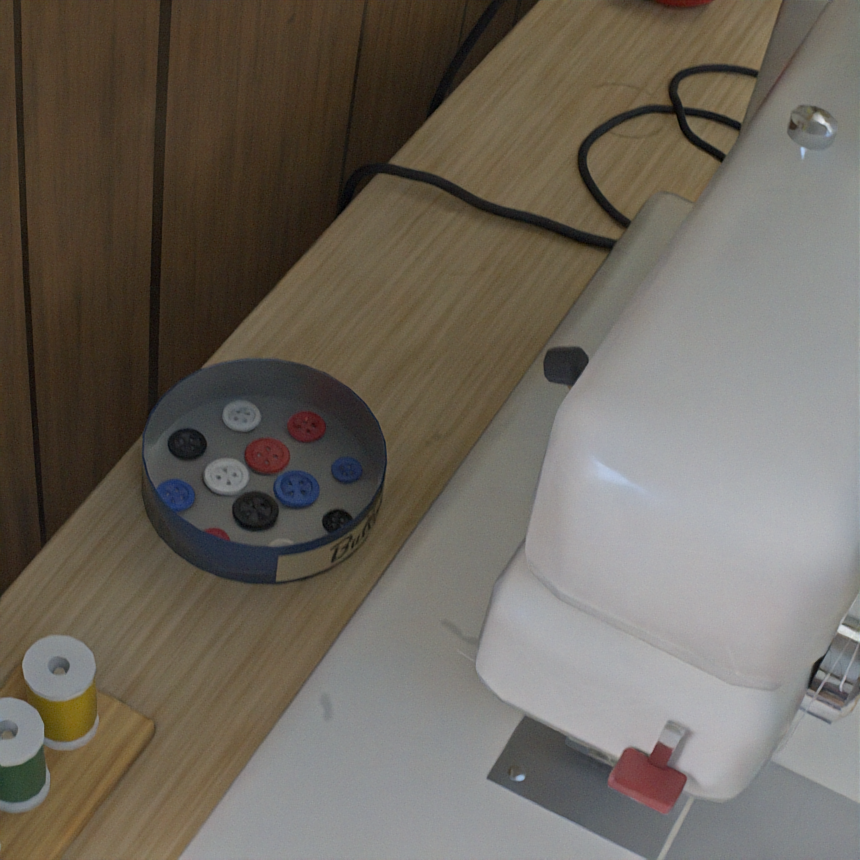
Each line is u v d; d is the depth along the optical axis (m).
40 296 0.744
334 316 0.864
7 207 0.680
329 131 0.981
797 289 0.480
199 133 0.819
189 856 0.584
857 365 0.464
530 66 1.023
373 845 0.594
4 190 0.671
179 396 0.790
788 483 0.434
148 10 0.711
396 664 0.646
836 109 0.541
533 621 0.500
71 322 0.786
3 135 0.650
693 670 0.490
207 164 0.846
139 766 0.684
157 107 0.764
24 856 0.636
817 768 0.637
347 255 0.894
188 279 0.892
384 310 0.872
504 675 0.520
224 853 0.584
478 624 0.663
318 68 0.920
